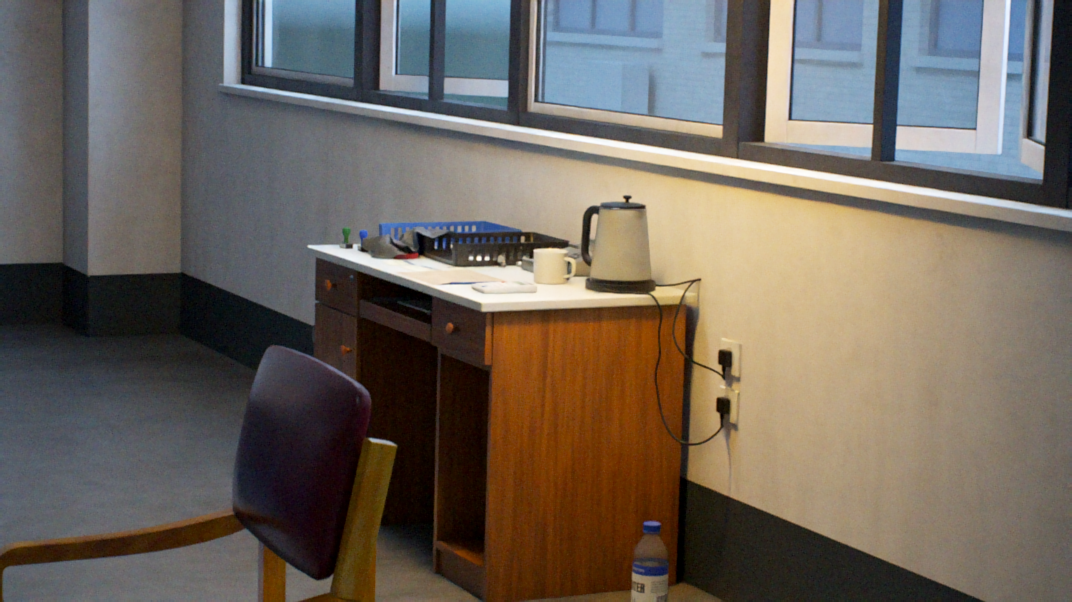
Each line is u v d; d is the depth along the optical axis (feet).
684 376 18.895
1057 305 14.528
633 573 17.608
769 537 17.772
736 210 18.053
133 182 31.051
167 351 30.067
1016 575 15.001
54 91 31.778
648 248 18.544
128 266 31.180
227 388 27.449
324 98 26.496
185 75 31.007
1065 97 14.738
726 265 18.221
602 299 18.144
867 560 16.561
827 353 16.943
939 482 15.734
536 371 18.019
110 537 11.545
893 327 16.166
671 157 18.803
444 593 18.413
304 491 10.388
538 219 21.284
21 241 31.856
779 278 17.511
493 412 17.896
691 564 18.897
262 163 28.273
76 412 25.652
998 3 17.529
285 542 10.564
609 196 19.988
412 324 19.120
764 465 17.802
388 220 24.619
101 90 30.678
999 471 15.126
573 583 18.438
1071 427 14.445
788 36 18.243
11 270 31.848
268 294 28.237
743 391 18.050
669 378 18.584
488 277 19.170
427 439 20.732
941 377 15.671
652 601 17.538
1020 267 14.853
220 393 27.101
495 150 22.090
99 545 11.514
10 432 24.418
